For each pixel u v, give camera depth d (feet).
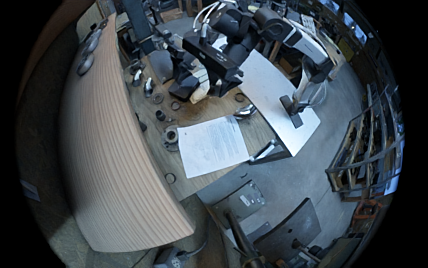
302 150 4.663
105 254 0.283
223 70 0.653
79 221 0.268
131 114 0.424
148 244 0.287
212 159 1.850
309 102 1.597
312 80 1.029
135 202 0.332
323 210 3.717
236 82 1.067
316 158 4.523
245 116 1.874
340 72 6.327
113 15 0.947
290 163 4.542
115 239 0.277
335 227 3.054
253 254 1.216
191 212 2.556
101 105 0.435
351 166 2.503
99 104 0.437
